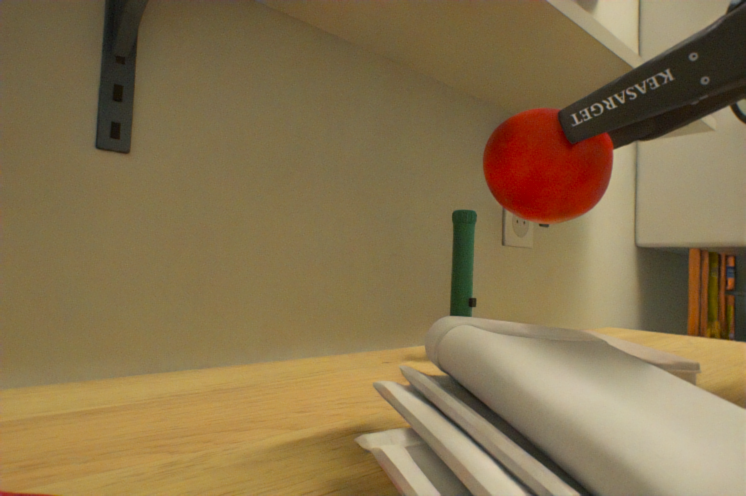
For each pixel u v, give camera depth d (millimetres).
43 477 217
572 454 133
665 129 302
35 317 374
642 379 191
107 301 407
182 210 448
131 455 246
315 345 546
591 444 130
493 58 604
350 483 225
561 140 226
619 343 536
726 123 1014
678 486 109
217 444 266
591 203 241
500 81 674
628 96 216
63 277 386
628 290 1121
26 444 254
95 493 205
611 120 218
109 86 402
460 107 717
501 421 188
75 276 392
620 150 1094
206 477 225
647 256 1198
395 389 206
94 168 401
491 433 159
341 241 570
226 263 476
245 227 490
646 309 1193
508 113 800
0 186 360
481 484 133
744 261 1445
